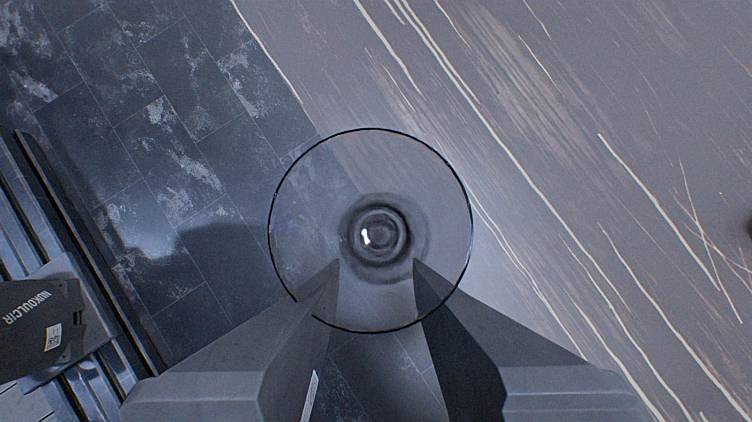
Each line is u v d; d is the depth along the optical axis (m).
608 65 0.269
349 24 0.277
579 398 0.065
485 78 0.270
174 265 0.261
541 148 0.263
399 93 0.270
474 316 0.091
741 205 0.256
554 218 0.258
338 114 0.270
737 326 0.247
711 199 0.257
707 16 0.272
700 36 0.270
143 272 0.261
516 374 0.068
